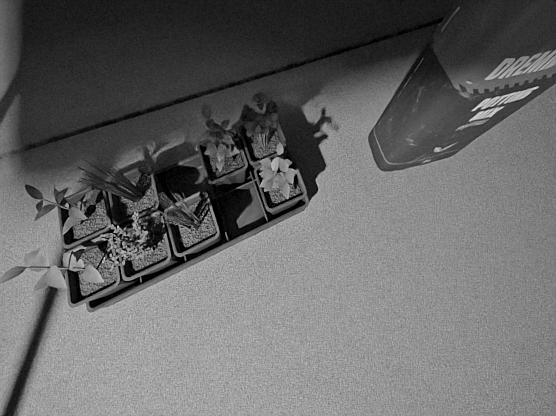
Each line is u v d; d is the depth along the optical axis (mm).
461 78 294
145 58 607
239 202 500
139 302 444
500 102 344
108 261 390
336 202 510
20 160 519
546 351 438
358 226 496
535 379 424
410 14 676
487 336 442
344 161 538
